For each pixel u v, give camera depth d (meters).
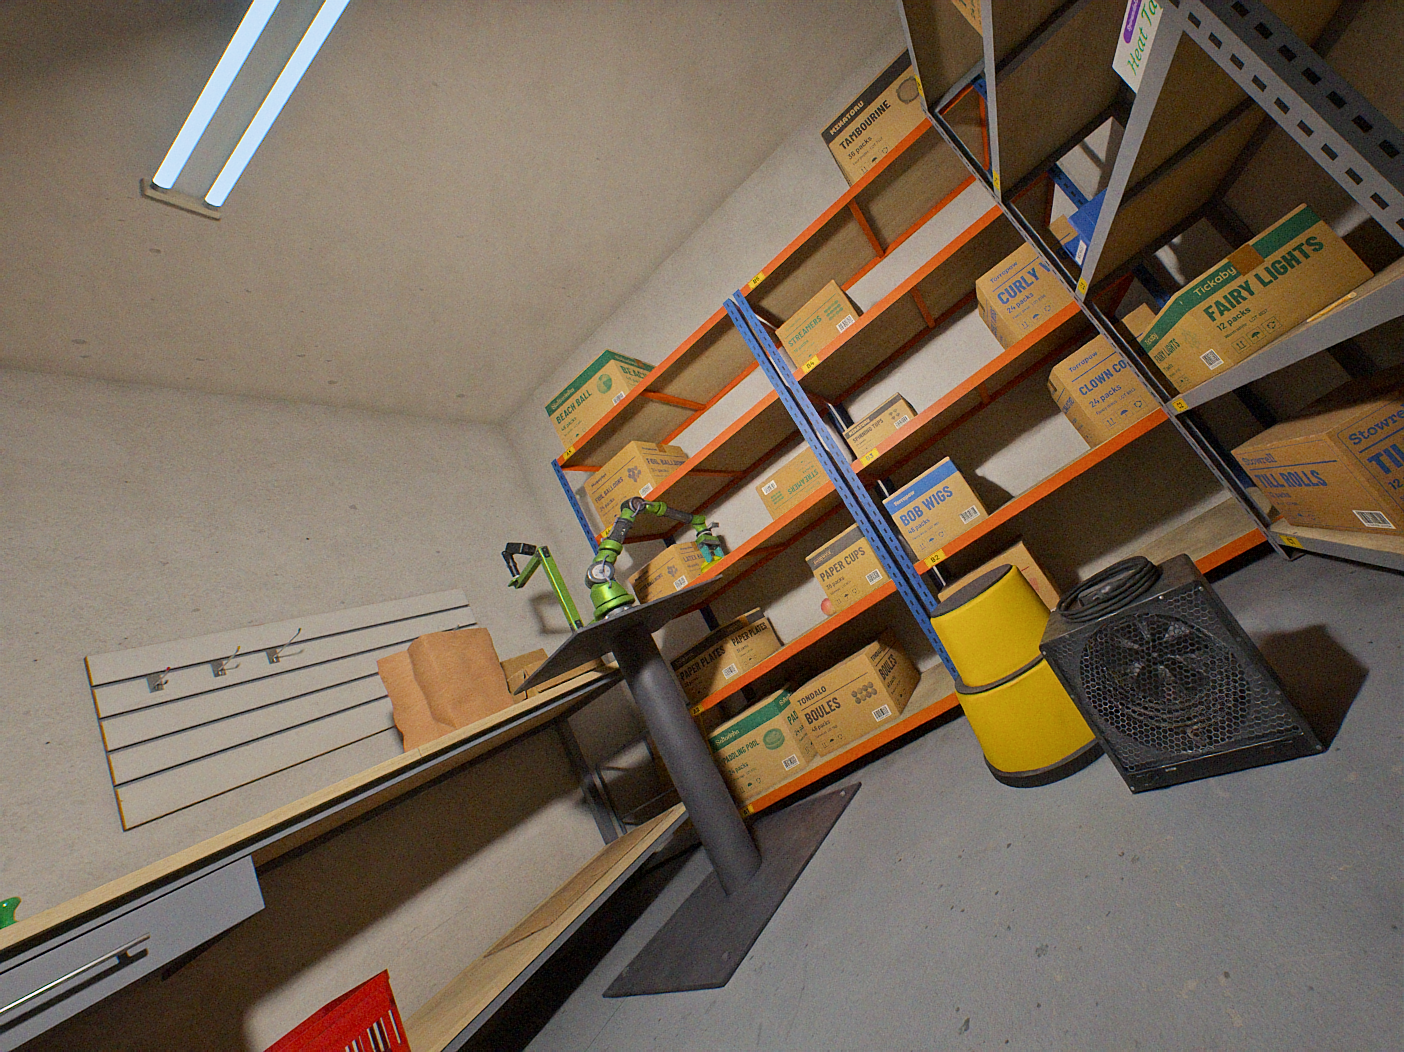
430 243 1.791
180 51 1.141
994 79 1.000
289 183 1.441
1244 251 0.914
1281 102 0.492
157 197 1.266
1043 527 1.856
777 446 2.225
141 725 1.273
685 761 1.393
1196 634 0.740
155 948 0.842
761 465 2.260
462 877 1.615
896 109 1.645
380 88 1.377
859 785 1.506
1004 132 1.210
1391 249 0.941
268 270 1.592
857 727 1.660
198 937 0.880
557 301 2.314
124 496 1.489
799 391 1.697
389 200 1.611
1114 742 0.788
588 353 2.618
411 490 2.204
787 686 1.887
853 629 2.097
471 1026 1.083
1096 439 1.524
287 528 1.765
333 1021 1.001
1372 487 0.818
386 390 2.213
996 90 1.070
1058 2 0.958
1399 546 0.808
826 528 2.147
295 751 1.463
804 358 1.749
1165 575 0.782
